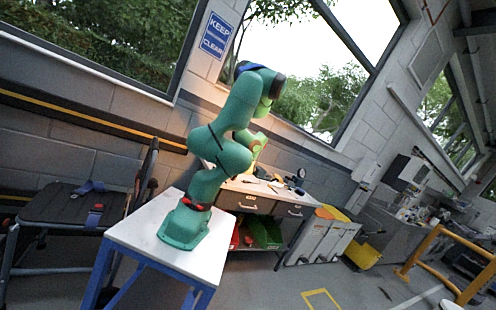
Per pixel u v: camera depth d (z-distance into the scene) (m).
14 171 1.018
